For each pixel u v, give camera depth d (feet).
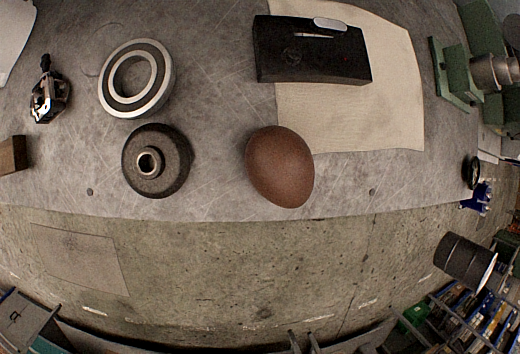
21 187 0.504
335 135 0.683
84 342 3.094
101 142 0.567
